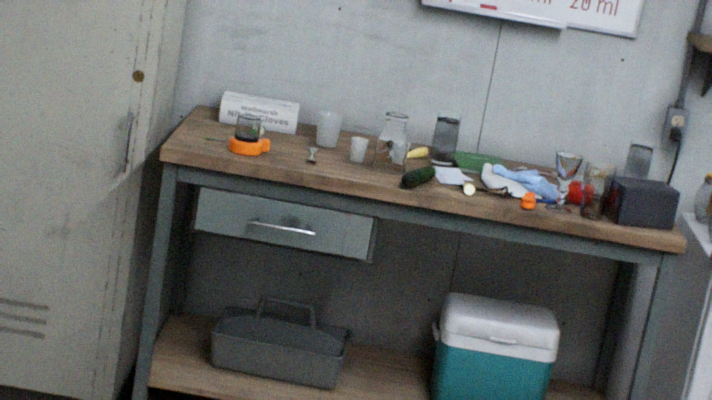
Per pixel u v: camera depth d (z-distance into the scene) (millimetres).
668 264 3581
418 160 3901
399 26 4038
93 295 3907
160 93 3861
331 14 4041
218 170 3571
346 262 4220
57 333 3941
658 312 3613
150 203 4027
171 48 3913
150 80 3749
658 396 3941
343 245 3612
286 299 3940
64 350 3953
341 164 3706
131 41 3726
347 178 3573
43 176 3832
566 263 4180
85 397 3984
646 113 4056
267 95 4110
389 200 3563
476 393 3866
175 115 4141
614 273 4178
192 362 3907
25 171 3831
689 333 3713
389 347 4278
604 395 4193
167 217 3630
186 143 3642
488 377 3852
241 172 3568
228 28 4069
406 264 4210
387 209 3594
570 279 4191
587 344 4238
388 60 4064
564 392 4162
